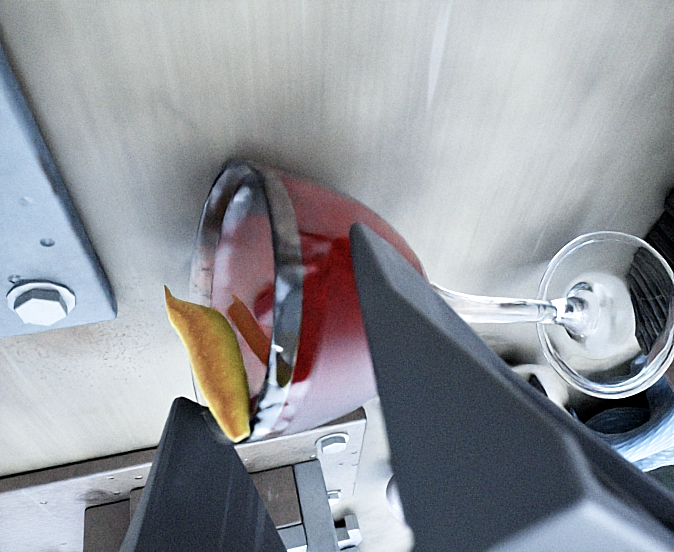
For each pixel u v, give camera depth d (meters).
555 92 0.160
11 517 0.282
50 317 0.166
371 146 0.160
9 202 0.138
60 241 0.151
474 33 0.140
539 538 0.055
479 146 0.170
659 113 0.176
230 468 0.149
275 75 0.136
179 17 0.121
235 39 0.127
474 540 0.059
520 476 0.059
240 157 0.153
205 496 0.139
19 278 0.158
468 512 0.061
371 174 0.169
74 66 0.124
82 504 0.289
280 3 0.123
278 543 0.145
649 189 0.205
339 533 0.444
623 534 0.055
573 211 0.205
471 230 0.200
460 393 0.071
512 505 0.057
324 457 0.314
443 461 0.068
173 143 0.145
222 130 0.145
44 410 0.230
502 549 0.056
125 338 0.204
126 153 0.144
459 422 0.069
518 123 0.166
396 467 0.074
